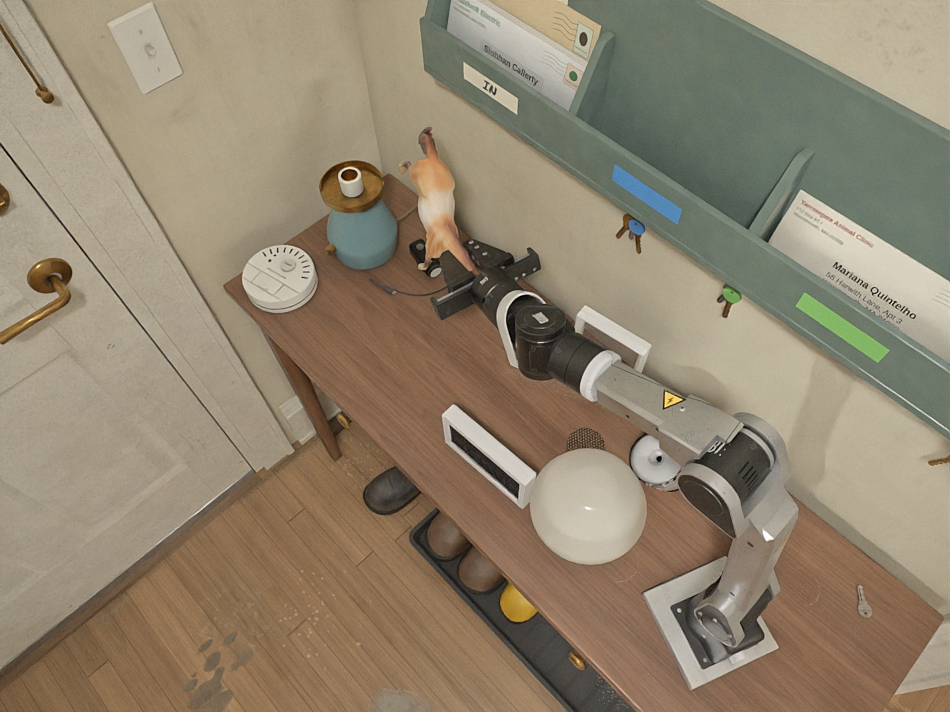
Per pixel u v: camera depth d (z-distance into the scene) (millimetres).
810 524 1073
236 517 1905
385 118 1372
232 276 1410
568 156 901
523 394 1186
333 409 2020
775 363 979
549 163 1074
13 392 1221
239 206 1307
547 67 890
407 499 1895
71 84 932
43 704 1680
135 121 1055
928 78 602
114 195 1090
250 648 1740
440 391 1189
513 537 1066
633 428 1154
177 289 1305
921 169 644
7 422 1243
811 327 775
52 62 898
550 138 905
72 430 1368
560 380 781
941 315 711
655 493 1099
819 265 776
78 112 961
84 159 1018
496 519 1080
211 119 1147
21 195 1002
